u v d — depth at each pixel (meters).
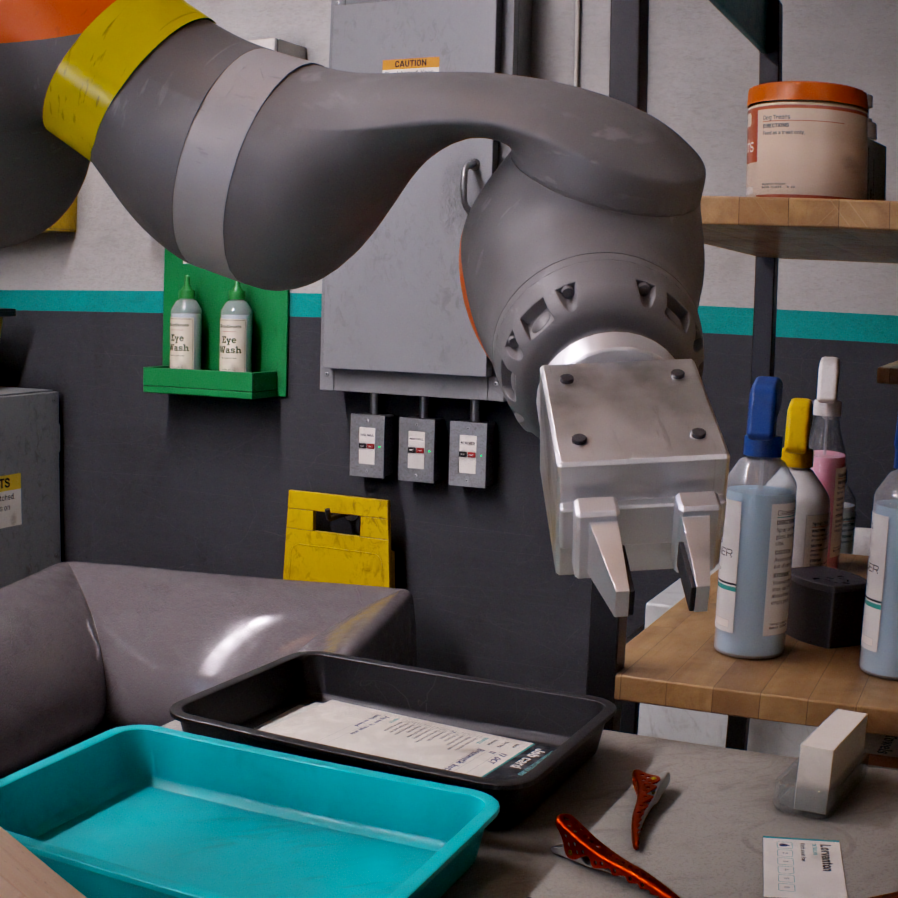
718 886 0.710
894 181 1.926
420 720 0.982
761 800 0.843
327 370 2.297
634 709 1.697
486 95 0.636
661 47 2.065
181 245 0.706
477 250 0.652
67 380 2.672
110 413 2.628
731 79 2.021
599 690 1.014
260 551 2.498
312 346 2.403
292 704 1.018
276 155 0.657
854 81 1.935
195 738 0.829
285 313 2.413
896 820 0.801
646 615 1.678
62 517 2.715
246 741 0.856
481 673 2.319
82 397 2.658
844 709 0.931
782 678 0.998
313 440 2.422
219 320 2.478
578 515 0.485
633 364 0.552
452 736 0.947
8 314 2.597
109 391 2.624
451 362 2.163
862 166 0.977
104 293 2.607
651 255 0.604
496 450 2.264
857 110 0.966
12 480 2.543
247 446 2.487
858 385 1.985
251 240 0.679
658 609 1.670
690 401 0.526
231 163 0.663
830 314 1.993
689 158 0.634
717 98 2.034
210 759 0.822
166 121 0.671
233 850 0.739
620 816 0.817
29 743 1.942
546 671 2.264
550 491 0.531
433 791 0.761
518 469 2.250
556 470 0.496
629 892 0.704
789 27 1.970
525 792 0.787
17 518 2.564
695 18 2.034
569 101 0.630
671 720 1.676
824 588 1.087
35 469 2.606
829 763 0.803
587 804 0.837
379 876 0.713
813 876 0.719
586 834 0.743
